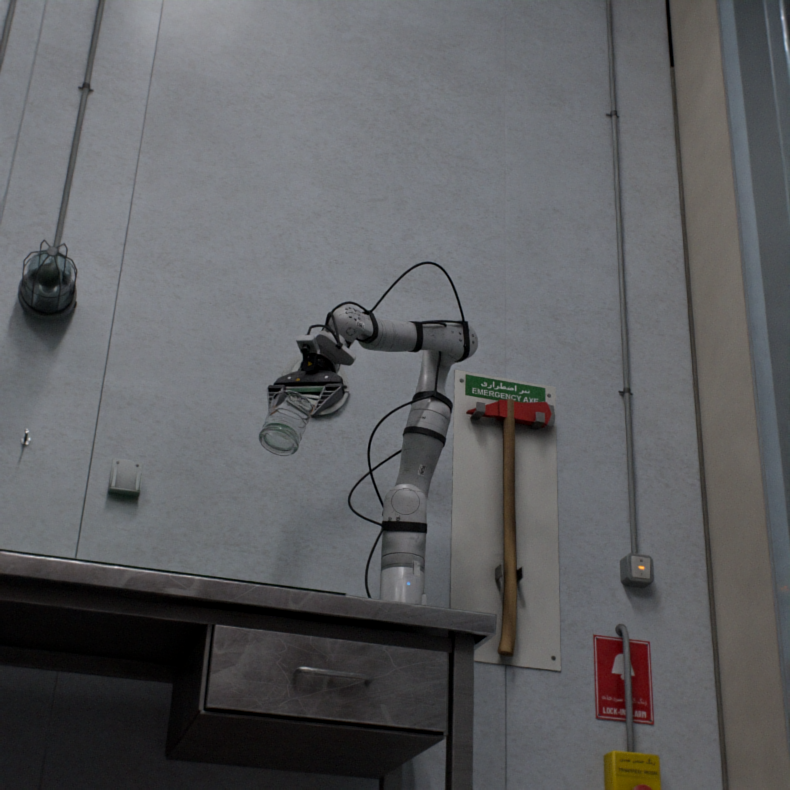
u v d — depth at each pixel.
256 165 3.410
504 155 3.674
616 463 3.342
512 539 3.113
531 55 3.870
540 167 3.694
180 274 3.205
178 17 3.544
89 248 3.162
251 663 2.247
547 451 3.292
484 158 3.647
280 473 3.056
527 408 3.288
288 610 2.286
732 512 3.216
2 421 2.911
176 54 3.488
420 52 3.747
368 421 3.183
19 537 2.812
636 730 3.042
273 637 2.278
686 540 3.305
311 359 2.558
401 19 3.780
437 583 3.053
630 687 3.049
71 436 2.944
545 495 3.236
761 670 2.973
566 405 3.373
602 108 3.863
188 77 3.467
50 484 2.882
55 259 2.866
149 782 2.675
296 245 3.340
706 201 3.635
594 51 3.955
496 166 3.648
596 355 3.470
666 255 3.691
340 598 2.313
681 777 3.024
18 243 3.111
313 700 2.251
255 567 2.939
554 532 3.198
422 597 2.653
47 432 2.931
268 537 2.979
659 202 3.770
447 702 2.341
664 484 3.358
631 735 2.997
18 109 3.271
